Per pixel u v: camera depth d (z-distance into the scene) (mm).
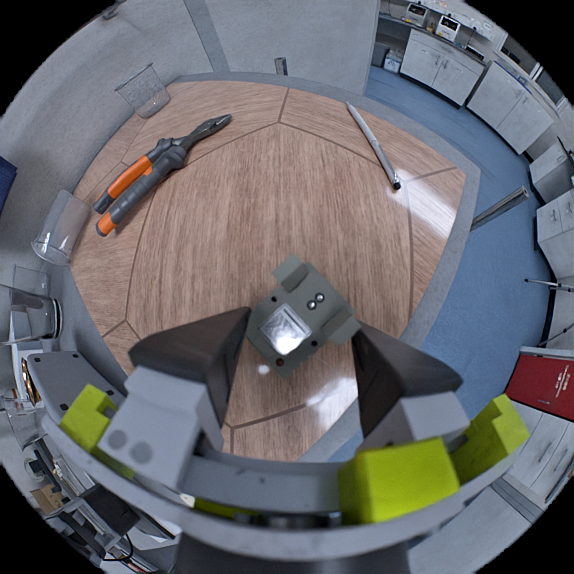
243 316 87
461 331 832
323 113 153
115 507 74
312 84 165
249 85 173
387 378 53
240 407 128
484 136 955
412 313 125
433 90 1022
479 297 838
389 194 137
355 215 137
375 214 136
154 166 138
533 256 793
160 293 144
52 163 119
